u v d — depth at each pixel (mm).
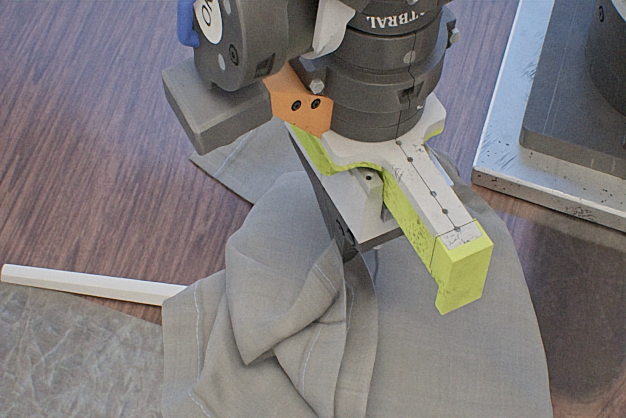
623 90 770
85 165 796
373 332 703
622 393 729
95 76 828
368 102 599
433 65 602
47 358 733
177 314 731
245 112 577
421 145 625
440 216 600
